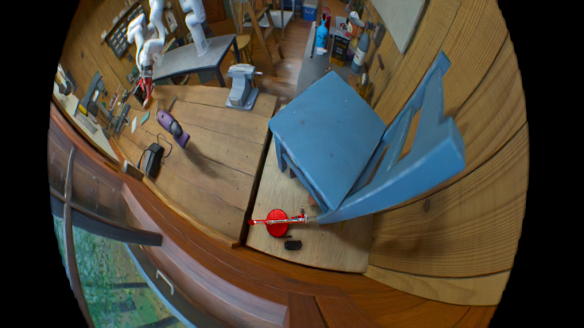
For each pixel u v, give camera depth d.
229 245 0.423
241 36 1.474
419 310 0.115
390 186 0.131
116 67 0.715
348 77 0.848
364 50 0.711
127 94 0.901
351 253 0.504
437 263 0.154
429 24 0.214
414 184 0.098
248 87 0.693
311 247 0.521
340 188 0.315
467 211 0.105
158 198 0.456
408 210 0.333
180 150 0.624
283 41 2.416
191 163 0.599
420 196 0.289
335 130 0.367
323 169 0.331
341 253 0.507
